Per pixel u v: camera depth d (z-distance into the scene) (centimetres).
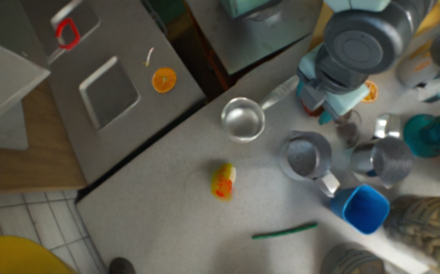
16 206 35.0
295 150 41.8
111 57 54.0
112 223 45.1
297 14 62.7
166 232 43.2
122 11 57.9
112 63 55.0
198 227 42.5
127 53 55.3
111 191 46.2
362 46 16.8
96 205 46.2
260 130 39.6
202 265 41.3
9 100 26.9
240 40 64.0
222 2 56.2
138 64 54.2
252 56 62.7
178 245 42.5
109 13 58.6
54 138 48.6
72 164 49.9
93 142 53.0
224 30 65.2
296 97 43.3
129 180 45.9
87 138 53.5
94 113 53.9
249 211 41.5
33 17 63.5
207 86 136.1
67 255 38.4
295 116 42.8
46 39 61.2
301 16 62.4
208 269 41.0
